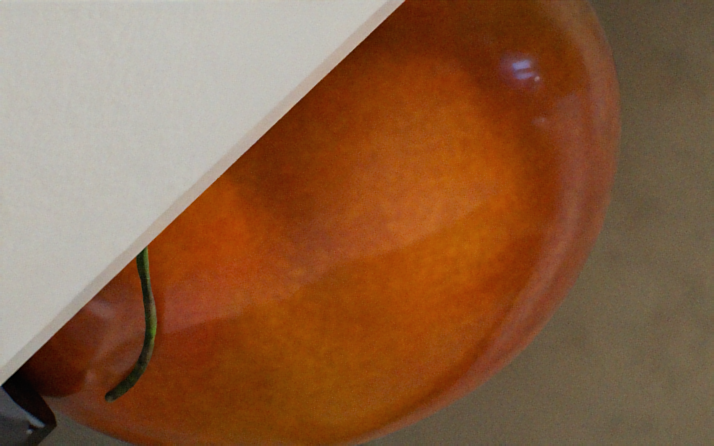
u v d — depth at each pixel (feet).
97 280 0.238
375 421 0.399
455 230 0.365
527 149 0.369
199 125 0.219
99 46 0.176
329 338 0.370
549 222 0.379
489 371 0.406
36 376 0.401
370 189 0.360
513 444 0.549
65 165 0.194
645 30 0.540
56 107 0.179
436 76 0.361
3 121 0.171
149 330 0.365
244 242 0.366
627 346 0.543
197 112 0.215
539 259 0.382
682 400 0.540
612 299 0.544
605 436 0.544
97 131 0.193
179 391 0.380
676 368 0.540
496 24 0.371
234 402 0.380
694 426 0.539
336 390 0.380
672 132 0.539
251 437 0.393
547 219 0.378
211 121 0.222
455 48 0.364
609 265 0.544
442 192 0.362
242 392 0.378
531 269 0.382
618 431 0.543
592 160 0.389
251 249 0.366
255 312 0.367
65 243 0.214
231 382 0.376
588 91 0.386
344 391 0.381
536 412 0.548
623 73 0.541
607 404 0.544
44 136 0.182
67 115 0.183
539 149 0.371
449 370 0.388
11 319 0.219
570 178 0.381
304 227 0.363
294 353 0.371
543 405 0.547
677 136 0.539
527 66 0.370
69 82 0.177
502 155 0.365
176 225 0.368
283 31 0.217
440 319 0.373
